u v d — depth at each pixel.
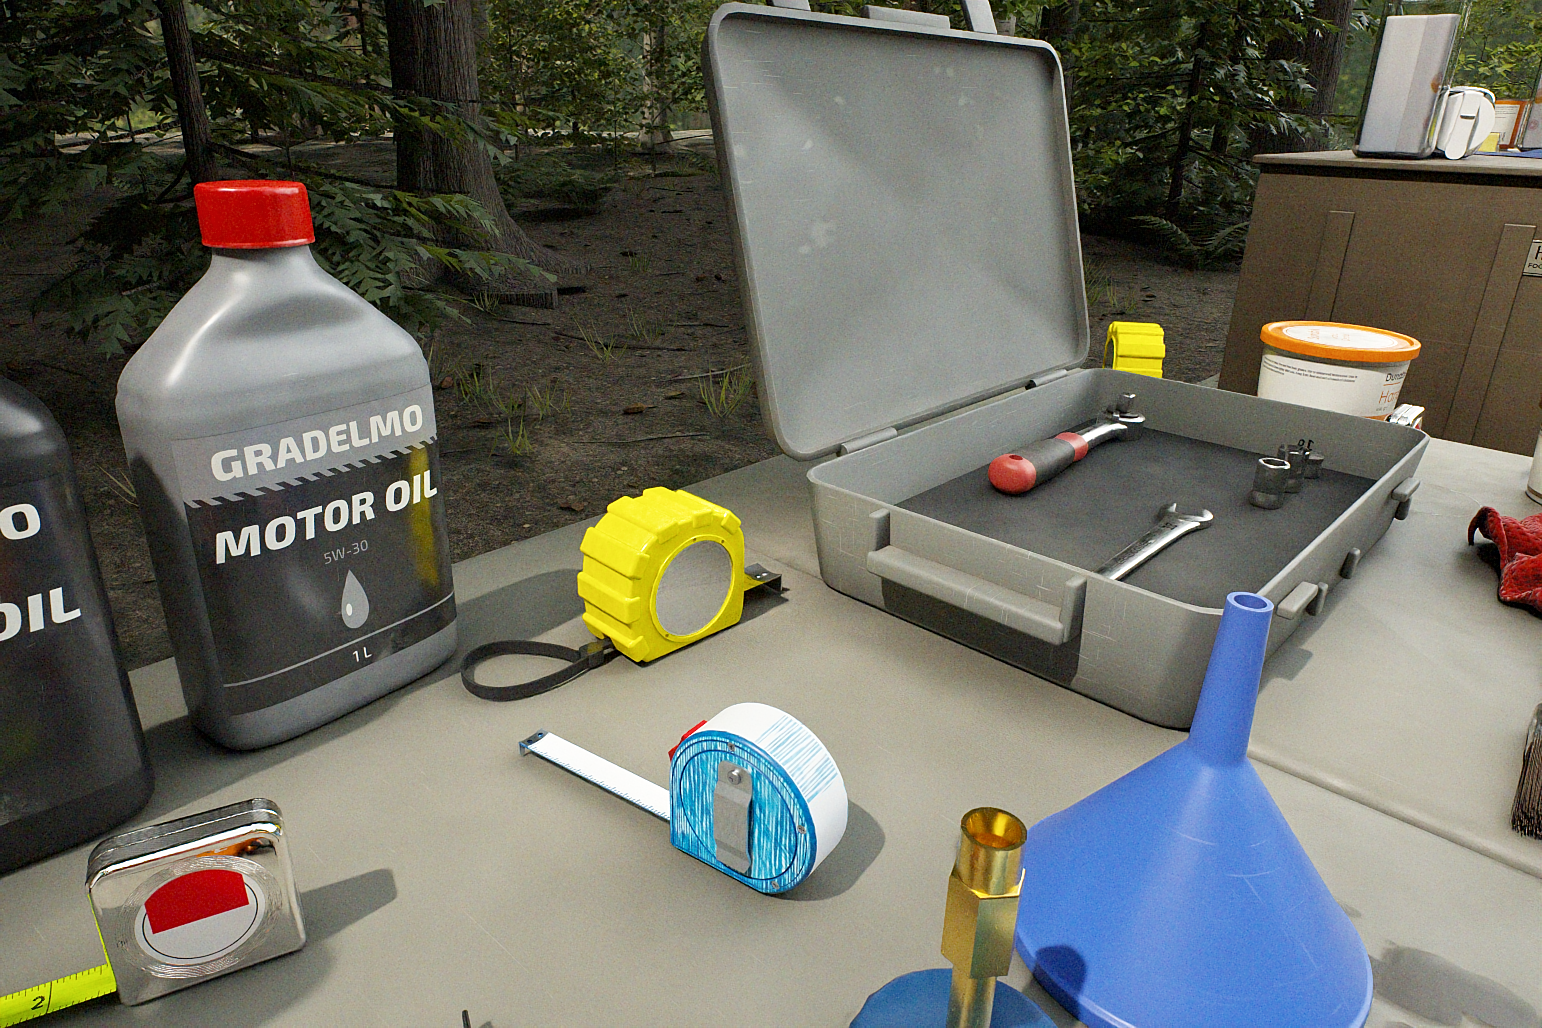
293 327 0.383
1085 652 0.454
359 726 0.432
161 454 0.359
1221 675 0.292
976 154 0.698
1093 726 0.444
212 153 2.782
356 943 0.321
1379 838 0.378
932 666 0.489
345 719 0.437
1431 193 1.511
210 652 0.390
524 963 0.315
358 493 0.414
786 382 0.565
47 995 0.293
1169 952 0.290
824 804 0.326
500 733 0.429
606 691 0.462
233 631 0.389
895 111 0.631
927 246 0.659
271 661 0.402
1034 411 0.733
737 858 0.341
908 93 0.640
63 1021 0.292
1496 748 0.434
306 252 0.387
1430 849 0.373
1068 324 0.796
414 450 0.432
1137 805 0.311
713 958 0.318
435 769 0.405
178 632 0.398
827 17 0.567
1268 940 0.288
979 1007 0.243
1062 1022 0.299
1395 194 1.543
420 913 0.333
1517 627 0.539
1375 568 0.607
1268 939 0.288
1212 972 0.286
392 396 0.416
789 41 0.560
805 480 0.730
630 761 0.413
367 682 0.441
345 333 0.399
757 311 0.532
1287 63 6.222
